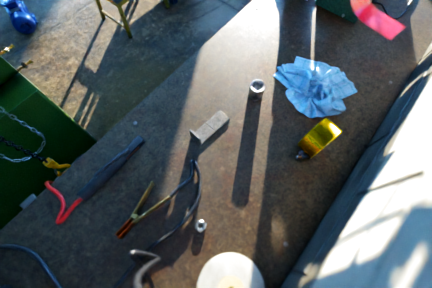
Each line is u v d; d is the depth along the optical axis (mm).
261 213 617
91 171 657
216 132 704
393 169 446
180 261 573
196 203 612
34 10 2148
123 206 621
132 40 2018
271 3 914
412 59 813
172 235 595
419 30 865
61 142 1398
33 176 1384
